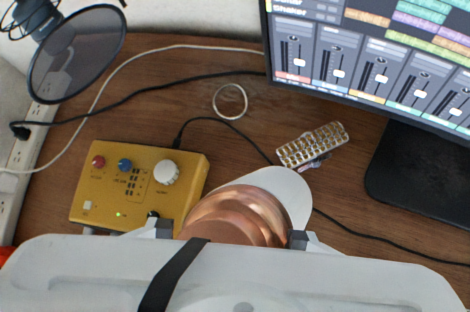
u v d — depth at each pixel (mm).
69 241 147
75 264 135
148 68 539
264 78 561
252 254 172
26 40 515
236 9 484
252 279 155
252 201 226
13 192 487
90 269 135
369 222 588
